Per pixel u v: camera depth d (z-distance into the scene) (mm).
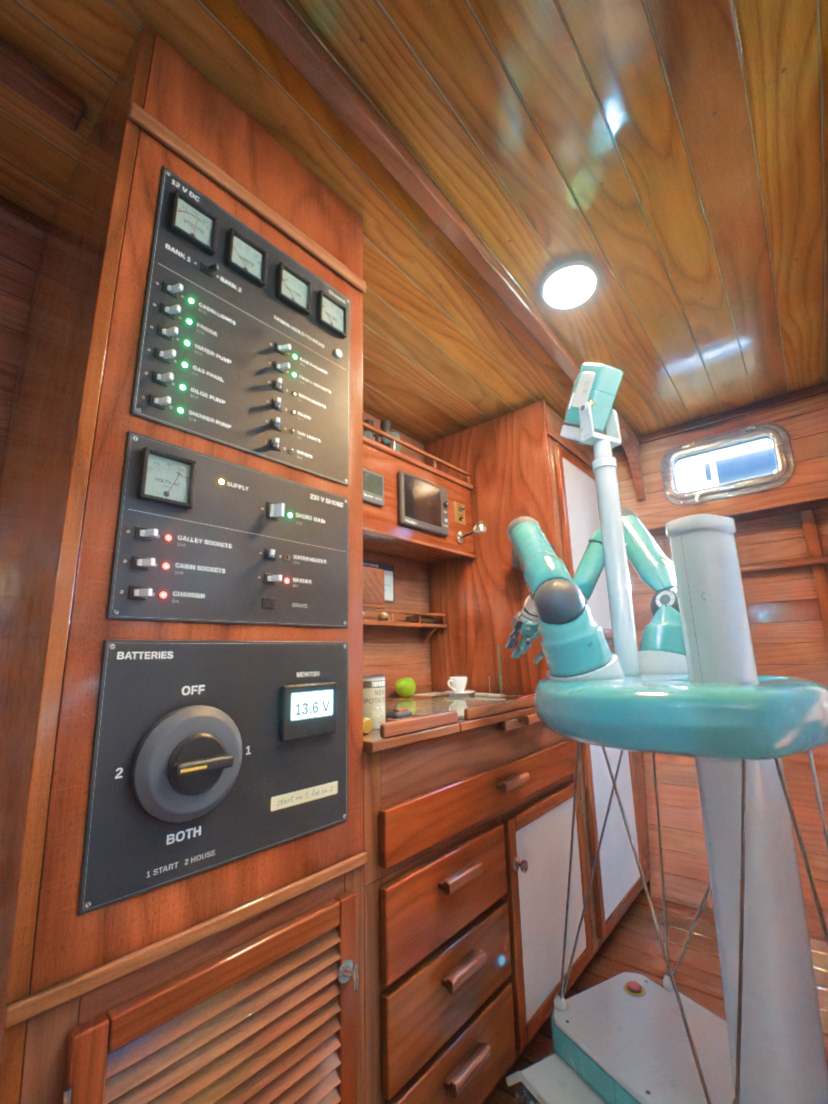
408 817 923
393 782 935
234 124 885
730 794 802
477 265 1236
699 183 1058
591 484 2118
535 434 1876
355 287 1080
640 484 2157
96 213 751
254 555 774
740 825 786
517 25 796
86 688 571
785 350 1607
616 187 1072
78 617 576
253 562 771
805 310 1426
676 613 1153
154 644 636
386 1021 809
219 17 786
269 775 733
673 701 762
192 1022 582
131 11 776
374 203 1117
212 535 724
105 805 563
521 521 1300
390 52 835
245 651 736
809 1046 726
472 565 1979
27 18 781
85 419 616
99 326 646
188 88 817
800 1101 697
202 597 697
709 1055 902
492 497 1965
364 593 992
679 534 937
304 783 778
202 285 777
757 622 1958
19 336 1083
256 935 679
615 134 963
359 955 809
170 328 709
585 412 1203
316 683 817
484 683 1860
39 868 509
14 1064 466
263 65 854
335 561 906
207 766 611
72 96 886
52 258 990
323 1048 714
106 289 661
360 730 892
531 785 1300
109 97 858
